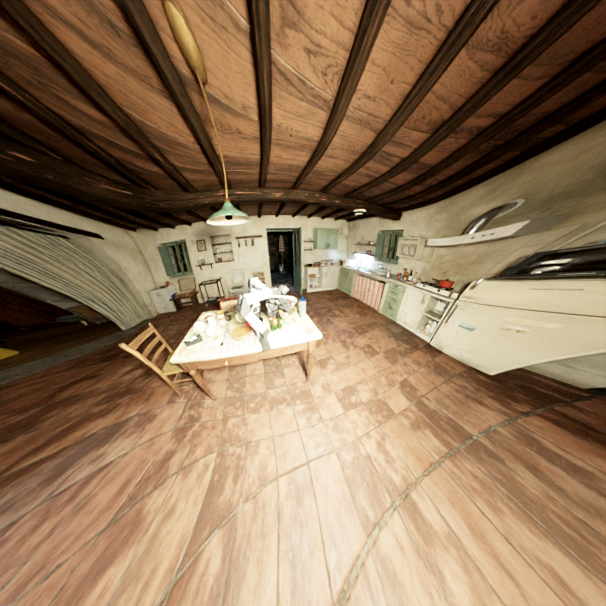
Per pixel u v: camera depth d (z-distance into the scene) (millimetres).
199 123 659
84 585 604
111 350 1768
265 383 1406
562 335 984
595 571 646
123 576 591
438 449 770
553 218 1129
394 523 594
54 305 2707
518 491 724
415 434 818
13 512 780
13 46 689
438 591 547
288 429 948
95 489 748
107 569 606
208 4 498
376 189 1500
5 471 908
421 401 1012
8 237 1704
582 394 1190
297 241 3842
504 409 998
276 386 1369
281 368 1604
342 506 604
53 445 946
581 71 800
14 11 573
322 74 570
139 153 900
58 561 651
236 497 631
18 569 671
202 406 1079
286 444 833
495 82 711
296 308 1524
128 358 1592
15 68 742
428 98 699
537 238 1213
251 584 531
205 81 575
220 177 1071
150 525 634
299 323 1210
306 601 515
